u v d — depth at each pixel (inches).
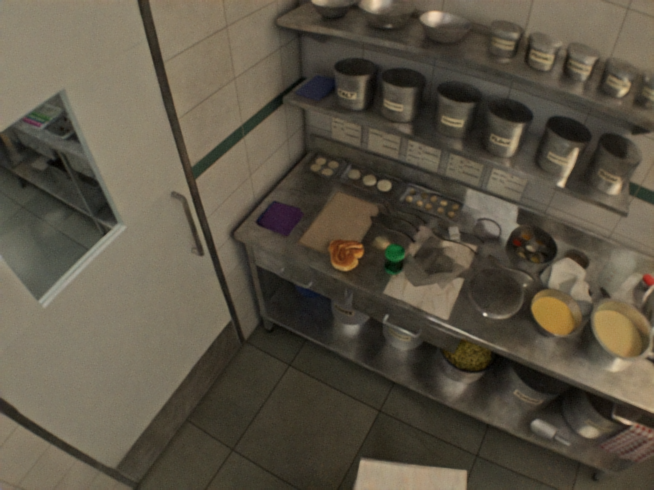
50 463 50.30
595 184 51.89
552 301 59.20
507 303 60.23
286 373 90.56
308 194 77.17
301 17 57.05
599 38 45.62
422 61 61.36
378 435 81.39
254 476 76.24
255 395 87.27
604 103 42.50
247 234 71.02
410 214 73.58
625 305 54.99
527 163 55.51
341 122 76.71
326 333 88.03
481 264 66.21
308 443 80.58
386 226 71.79
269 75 65.76
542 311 58.15
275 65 66.07
